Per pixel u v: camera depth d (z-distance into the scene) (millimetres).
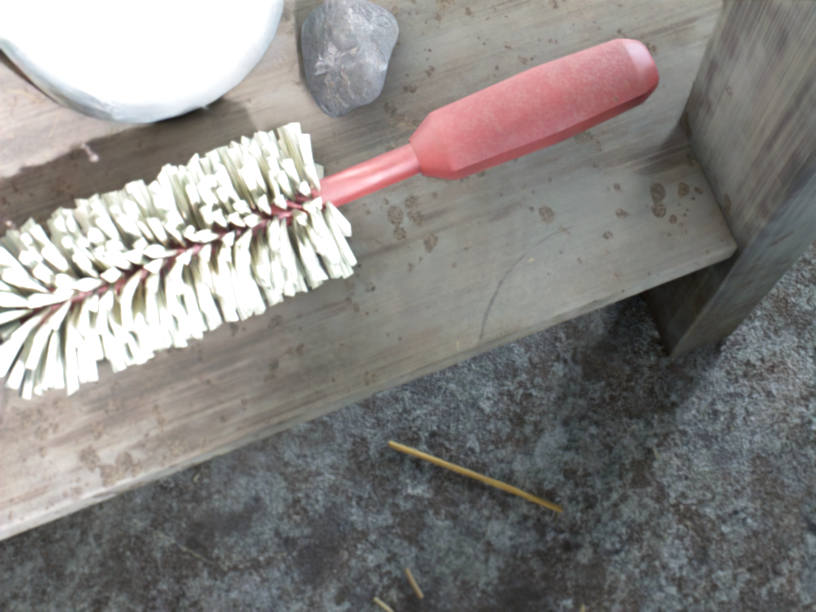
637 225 500
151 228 432
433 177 476
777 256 529
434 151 467
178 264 431
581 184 507
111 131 509
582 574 674
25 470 449
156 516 678
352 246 491
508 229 497
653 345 731
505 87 479
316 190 460
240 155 461
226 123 512
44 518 450
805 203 443
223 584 665
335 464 694
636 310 740
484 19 539
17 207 493
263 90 520
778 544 685
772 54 384
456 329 478
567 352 727
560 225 498
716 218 503
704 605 670
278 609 660
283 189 446
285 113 515
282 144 464
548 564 676
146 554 670
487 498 689
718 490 696
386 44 514
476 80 526
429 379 717
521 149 475
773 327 739
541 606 666
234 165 450
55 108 512
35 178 498
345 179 463
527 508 688
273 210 456
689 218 502
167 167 453
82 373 427
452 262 490
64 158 503
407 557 674
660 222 501
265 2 504
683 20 543
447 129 469
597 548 680
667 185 508
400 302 482
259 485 688
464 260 490
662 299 686
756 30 391
